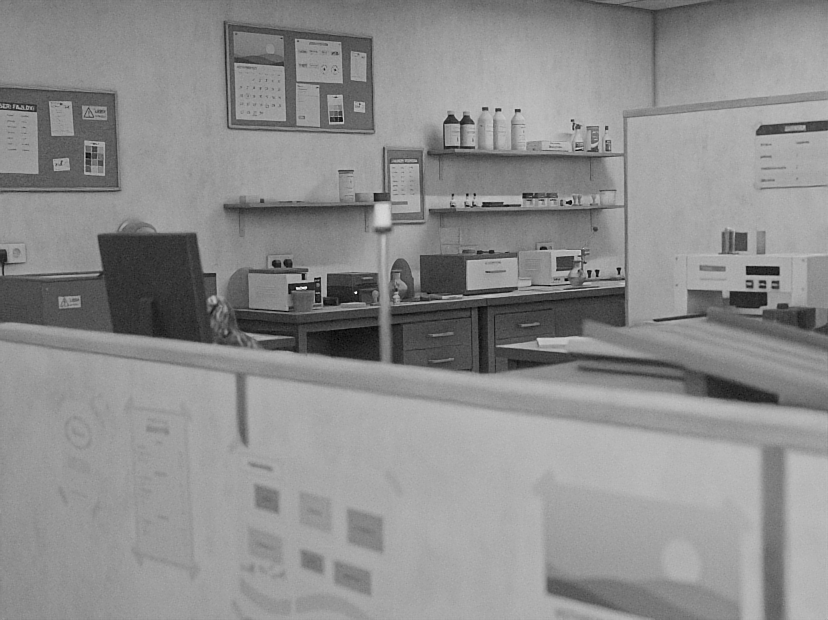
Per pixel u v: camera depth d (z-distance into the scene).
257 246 6.266
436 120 7.041
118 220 5.748
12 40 5.382
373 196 6.562
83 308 4.941
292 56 6.350
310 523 1.999
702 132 4.456
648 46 8.280
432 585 1.799
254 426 2.104
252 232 6.243
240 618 2.165
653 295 4.660
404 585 1.845
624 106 8.140
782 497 1.365
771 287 3.850
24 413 2.754
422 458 1.797
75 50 5.576
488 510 1.705
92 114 5.629
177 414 2.276
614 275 8.016
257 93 6.216
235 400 2.141
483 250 7.332
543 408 1.614
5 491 2.852
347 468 1.926
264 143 6.270
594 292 6.945
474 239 7.279
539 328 6.701
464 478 1.735
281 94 6.313
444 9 7.048
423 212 6.988
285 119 6.335
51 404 2.655
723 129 4.392
